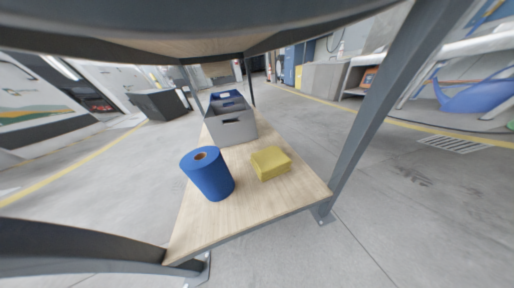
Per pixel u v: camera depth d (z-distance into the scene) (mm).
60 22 101
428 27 187
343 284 459
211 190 435
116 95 2678
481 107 1160
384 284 457
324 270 486
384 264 491
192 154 427
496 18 1238
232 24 117
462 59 1360
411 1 1506
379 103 246
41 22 103
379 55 1368
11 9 97
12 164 1494
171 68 4515
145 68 4601
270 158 560
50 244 219
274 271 498
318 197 451
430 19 186
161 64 747
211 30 116
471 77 1343
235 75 5448
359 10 163
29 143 1531
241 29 122
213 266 535
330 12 137
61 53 319
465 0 181
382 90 238
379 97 244
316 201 460
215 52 949
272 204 451
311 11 130
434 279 468
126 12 101
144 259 322
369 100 260
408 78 226
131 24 104
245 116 711
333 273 479
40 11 97
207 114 764
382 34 1588
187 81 1222
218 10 110
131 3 100
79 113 1955
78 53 349
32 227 212
